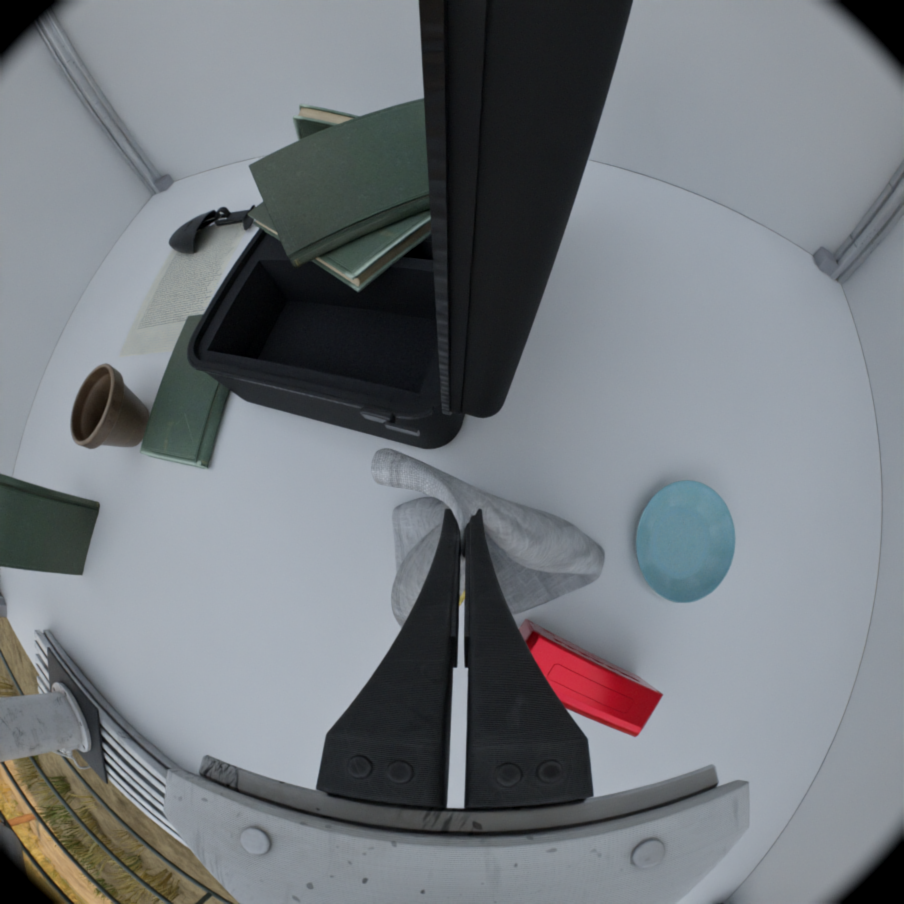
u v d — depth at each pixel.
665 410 0.352
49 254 0.410
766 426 0.334
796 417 0.332
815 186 0.273
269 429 0.388
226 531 0.361
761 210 0.396
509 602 0.305
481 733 0.053
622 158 0.449
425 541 0.159
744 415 0.341
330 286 0.362
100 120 0.323
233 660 0.322
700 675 0.275
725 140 0.315
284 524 0.358
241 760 0.285
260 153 0.577
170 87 0.336
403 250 0.308
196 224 0.464
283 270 0.347
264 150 0.569
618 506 0.332
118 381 0.333
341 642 0.321
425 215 0.298
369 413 0.255
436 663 0.067
